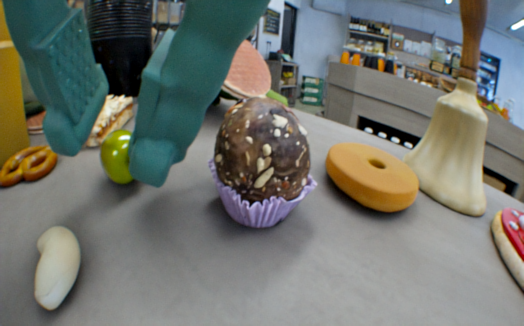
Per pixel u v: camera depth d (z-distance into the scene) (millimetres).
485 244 67
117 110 150
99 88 71
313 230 81
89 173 96
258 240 75
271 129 68
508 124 640
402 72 1237
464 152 95
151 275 55
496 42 2310
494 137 722
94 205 76
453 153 101
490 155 761
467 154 94
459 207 92
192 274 59
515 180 643
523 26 1384
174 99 57
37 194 71
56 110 52
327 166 112
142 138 65
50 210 65
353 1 4375
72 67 52
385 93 1160
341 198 102
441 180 104
